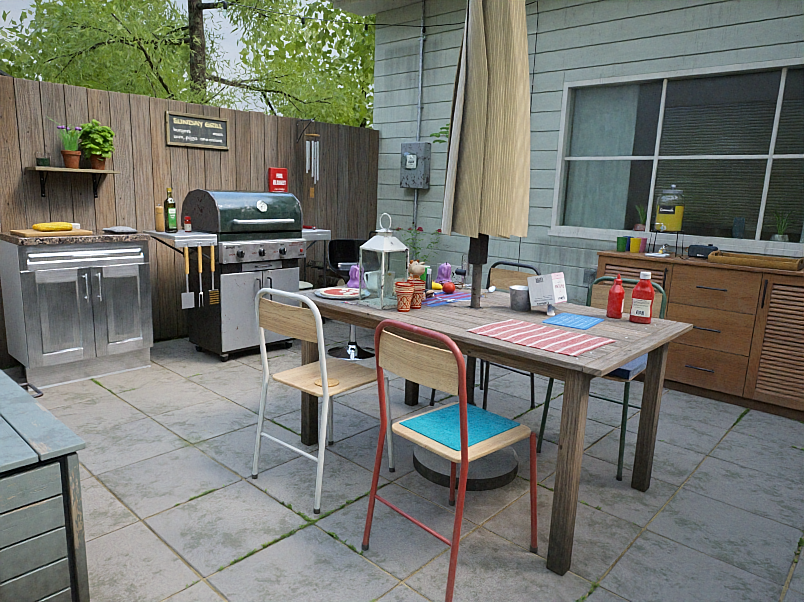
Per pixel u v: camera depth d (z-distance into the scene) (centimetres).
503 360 194.0
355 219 574.4
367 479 244.7
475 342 194.1
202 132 439.5
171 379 359.5
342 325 516.3
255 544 197.7
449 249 537.1
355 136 556.6
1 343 363.7
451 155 228.8
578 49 431.1
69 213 380.7
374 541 202.0
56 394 327.6
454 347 156.3
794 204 554.3
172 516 212.6
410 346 168.9
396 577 184.3
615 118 434.5
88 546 193.4
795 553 203.9
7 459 138.3
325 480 242.6
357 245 435.4
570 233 452.1
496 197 223.1
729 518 224.9
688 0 377.4
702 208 608.6
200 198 380.7
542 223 468.8
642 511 227.6
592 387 373.3
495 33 214.1
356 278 281.4
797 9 339.2
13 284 324.4
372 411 319.7
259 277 400.9
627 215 666.1
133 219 412.3
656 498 237.8
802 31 338.9
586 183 455.4
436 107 527.2
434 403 336.6
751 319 336.2
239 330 395.7
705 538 211.0
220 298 382.3
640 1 397.5
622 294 232.7
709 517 225.1
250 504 222.4
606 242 434.6
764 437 303.8
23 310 317.5
